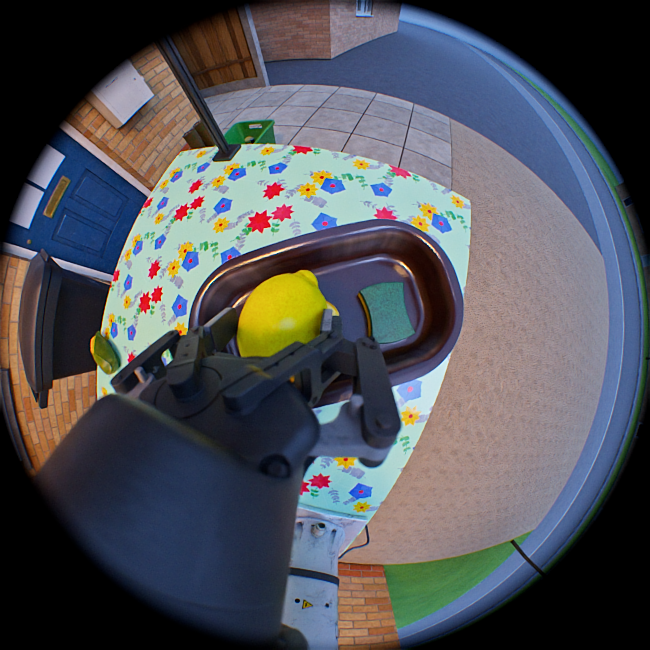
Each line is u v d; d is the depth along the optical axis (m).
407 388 0.293
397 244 0.267
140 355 0.080
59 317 0.254
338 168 0.319
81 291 0.336
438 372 0.293
